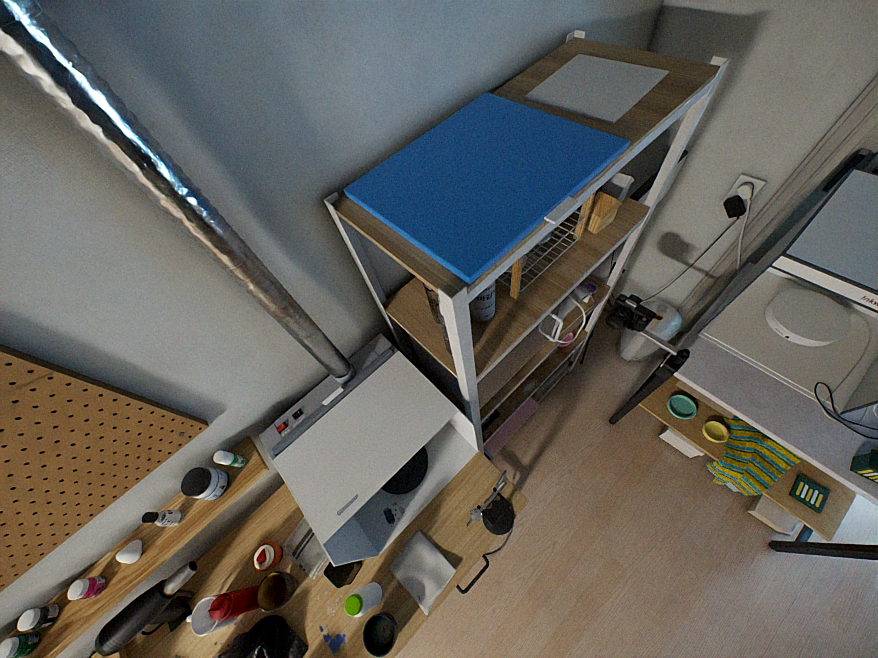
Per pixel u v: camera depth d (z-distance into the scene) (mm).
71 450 585
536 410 1842
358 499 759
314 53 496
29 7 283
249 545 1051
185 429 726
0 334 446
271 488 1154
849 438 944
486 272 497
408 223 553
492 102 697
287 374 868
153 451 704
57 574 749
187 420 715
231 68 444
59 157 389
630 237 1064
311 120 547
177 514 809
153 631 961
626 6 911
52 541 668
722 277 1424
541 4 718
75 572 781
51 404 520
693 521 1492
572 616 1399
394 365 916
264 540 1051
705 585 1382
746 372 1074
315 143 573
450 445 1100
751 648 1275
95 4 345
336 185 645
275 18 444
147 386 628
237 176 523
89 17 347
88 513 686
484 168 593
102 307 505
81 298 481
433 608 901
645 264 1667
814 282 812
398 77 602
